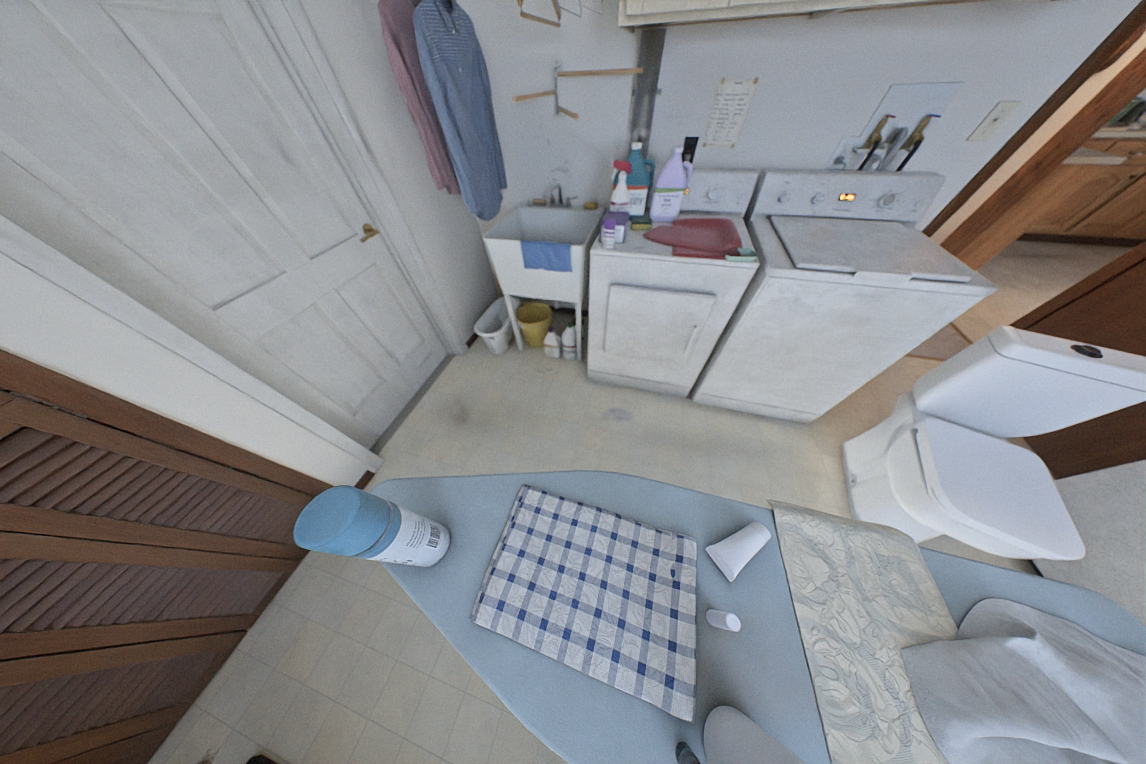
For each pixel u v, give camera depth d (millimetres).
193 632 900
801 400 1419
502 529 462
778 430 1552
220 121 821
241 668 995
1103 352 837
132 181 703
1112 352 835
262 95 894
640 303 1230
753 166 1323
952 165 1155
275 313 1031
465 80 1165
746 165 1327
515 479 517
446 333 1892
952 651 337
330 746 872
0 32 538
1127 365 800
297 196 1029
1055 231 2756
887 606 379
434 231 1557
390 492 509
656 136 1333
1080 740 274
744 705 327
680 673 334
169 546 813
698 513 467
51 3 576
